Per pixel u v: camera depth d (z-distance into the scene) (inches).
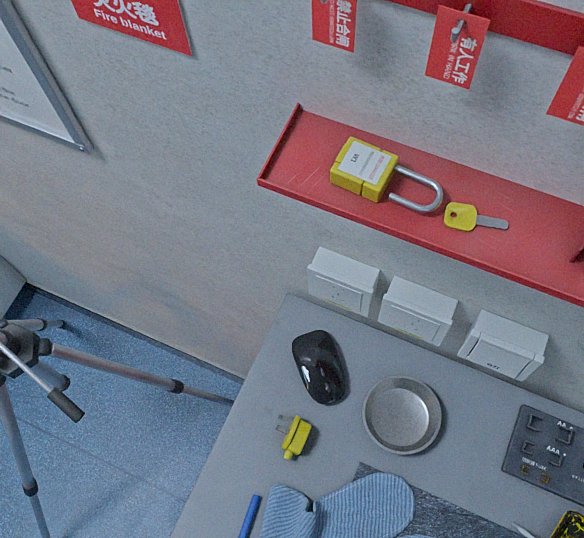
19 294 78.51
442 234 20.74
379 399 35.87
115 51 24.89
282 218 31.43
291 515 33.40
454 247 20.54
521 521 33.13
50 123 32.87
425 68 18.63
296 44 20.11
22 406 73.06
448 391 35.91
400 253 29.31
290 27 19.56
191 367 73.88
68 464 70.29
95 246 50.29
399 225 20.94
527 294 27.57
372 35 18.40
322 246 32.26
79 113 30.98
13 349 45.58
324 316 37.98
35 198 46.08
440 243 20.62
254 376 36.78
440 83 18.90
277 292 41.26
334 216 28.94
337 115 22.37
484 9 15.83
